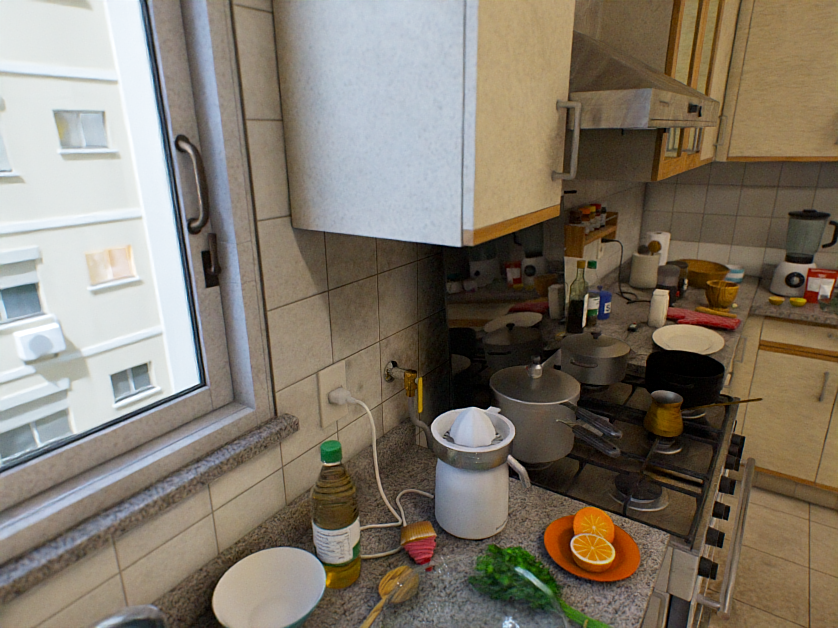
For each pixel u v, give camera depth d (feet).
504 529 3.508
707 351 6.089
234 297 2.931
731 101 8.004
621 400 5.434
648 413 4.616
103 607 2.525
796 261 8.083
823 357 7.582
